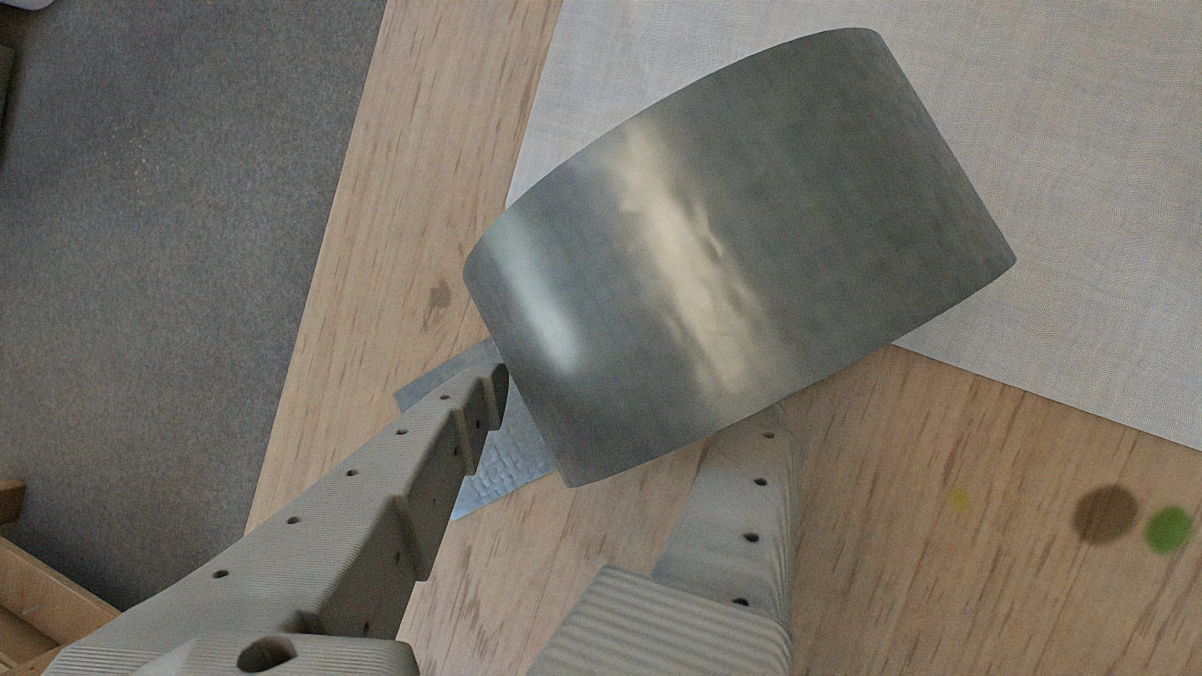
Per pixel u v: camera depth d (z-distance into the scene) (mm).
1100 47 141
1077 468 145
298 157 1274
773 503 85
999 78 147
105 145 1416
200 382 1358
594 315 90
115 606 1442
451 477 107
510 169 182
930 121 100
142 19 1377
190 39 1342
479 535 188
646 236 86
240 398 1329
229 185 1323
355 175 196
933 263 85
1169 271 139
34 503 1506
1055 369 145
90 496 1455
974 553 152
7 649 1221
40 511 1501
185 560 1382
